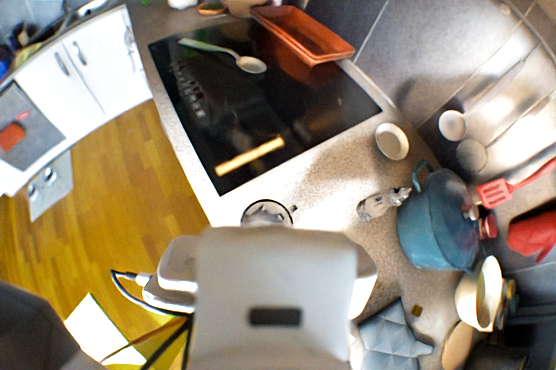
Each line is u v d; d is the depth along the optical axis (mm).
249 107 425
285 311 64
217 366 56
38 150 877
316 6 550
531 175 191
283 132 413
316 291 67
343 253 69
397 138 474
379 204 318
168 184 1231
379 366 246
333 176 398
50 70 606
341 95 495
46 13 483
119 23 728
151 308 103
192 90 423
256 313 64
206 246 68
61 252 883
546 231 153
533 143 188
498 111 256
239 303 65
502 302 270
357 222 368
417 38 355
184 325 95
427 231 282
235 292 66
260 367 54
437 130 442
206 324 65
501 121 258
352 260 69
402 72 452
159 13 587
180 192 1225
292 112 439
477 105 272
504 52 175
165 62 452
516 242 256
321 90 488
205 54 483
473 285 262
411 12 322
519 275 256
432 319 302
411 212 332
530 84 147
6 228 741
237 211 340
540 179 186
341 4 472
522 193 245
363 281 131
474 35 221
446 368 235
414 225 316
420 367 250
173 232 1122
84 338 186
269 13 594
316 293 67
